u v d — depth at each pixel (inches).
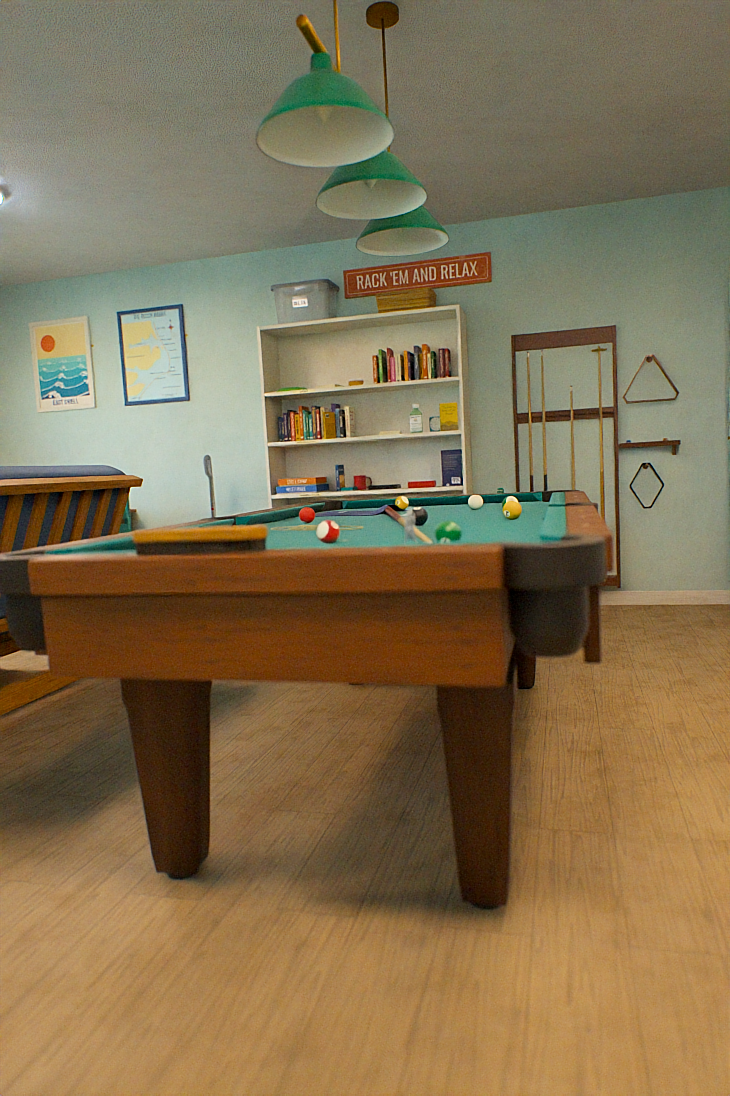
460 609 49.19
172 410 212.40
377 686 127.98
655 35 107.71
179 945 59.70
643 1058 46.02
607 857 69.34
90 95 115.80
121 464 218.51
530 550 47.43
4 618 117.86
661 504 182.16
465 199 170.12
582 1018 49.58
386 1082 45.27
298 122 75.75
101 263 204.13
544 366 185.42
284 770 93.84
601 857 69.40
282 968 56.24
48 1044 49.85
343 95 66.94
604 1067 45.50
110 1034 50.45
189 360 209.34
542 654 49.65
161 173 146.60
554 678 127.03
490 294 186.73
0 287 222.05
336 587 50.17
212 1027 50.58
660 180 164.90
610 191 170.05
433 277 189.09
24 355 222.61
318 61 70.94
